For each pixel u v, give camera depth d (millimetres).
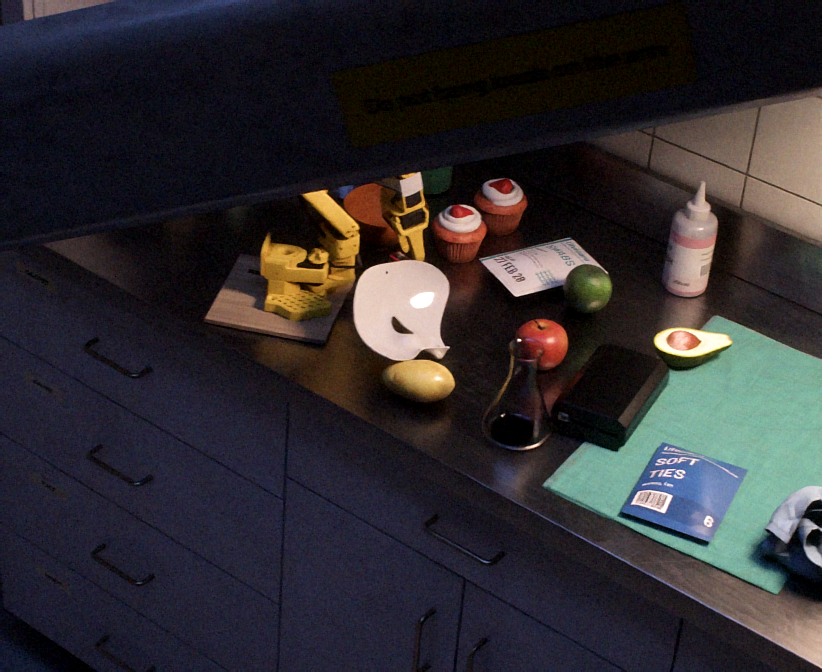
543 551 2288
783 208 2593
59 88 654
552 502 2246
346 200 2673
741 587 2148
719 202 2642
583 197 2784
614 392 2350
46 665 3223
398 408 2374
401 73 639
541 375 2451
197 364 2557
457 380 2430
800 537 2134
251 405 2522
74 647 3094
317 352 2458
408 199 2483
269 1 646
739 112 2570
